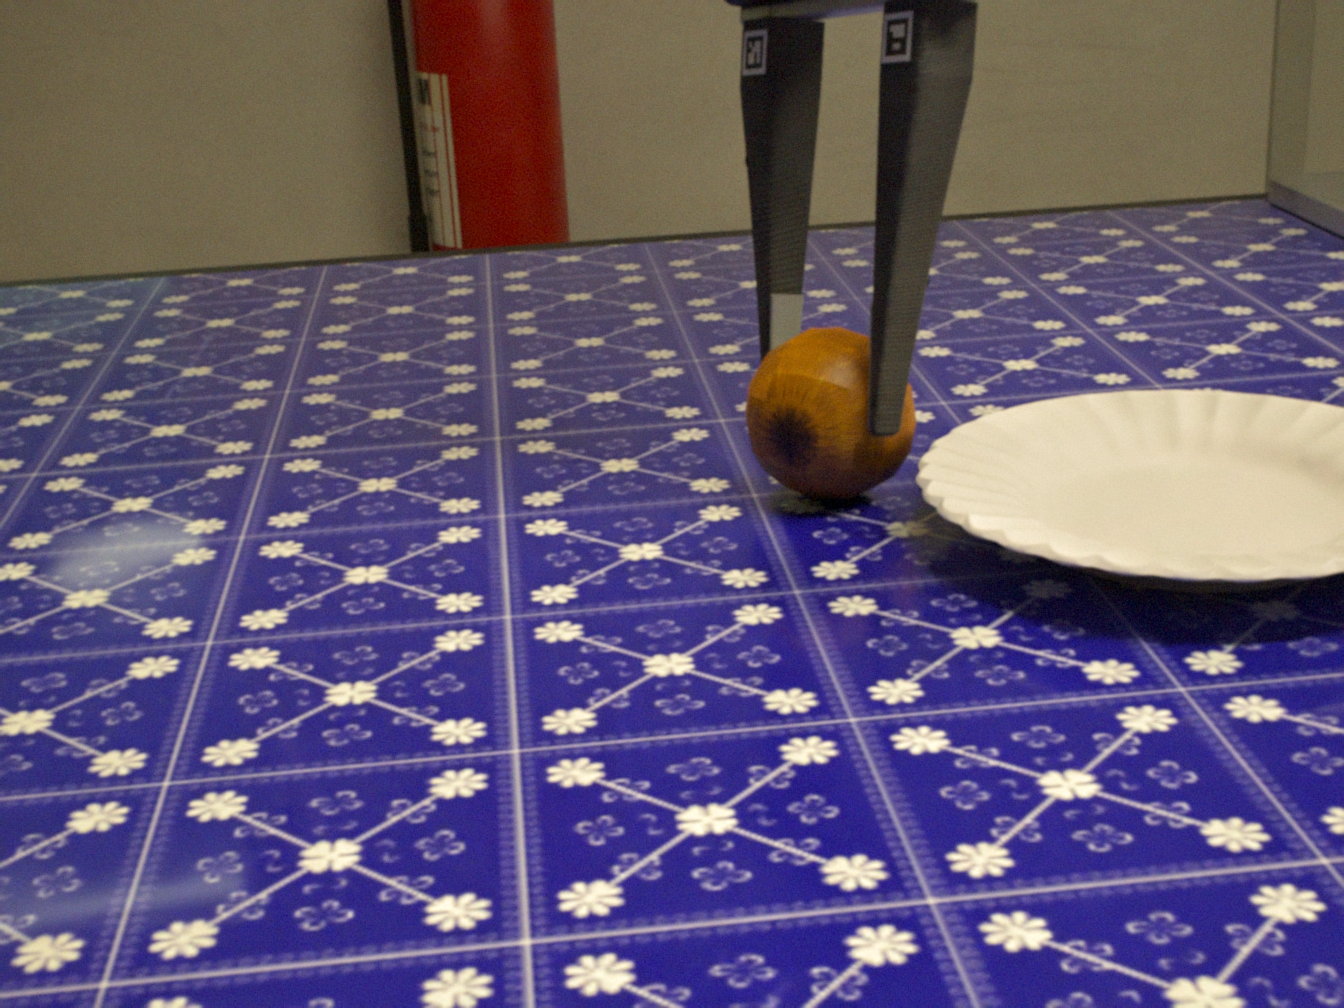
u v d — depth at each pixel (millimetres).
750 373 759
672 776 445
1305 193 969
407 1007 363
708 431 691
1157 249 929
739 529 595
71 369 816
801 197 627
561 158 2120
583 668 503
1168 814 417
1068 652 498
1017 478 585
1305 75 2288
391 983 370
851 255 949
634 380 758
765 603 539
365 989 369
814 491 602
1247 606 520
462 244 2099
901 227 563
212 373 798
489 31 2012
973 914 383
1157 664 489
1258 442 606
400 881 406
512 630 529
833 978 365
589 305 878
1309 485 583
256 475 668
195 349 837
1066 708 468
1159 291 851
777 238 625
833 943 376
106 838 430
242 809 440
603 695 487
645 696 486
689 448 673
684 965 371
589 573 567
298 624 541
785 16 617
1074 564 503
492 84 2031
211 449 699
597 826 424
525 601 549
